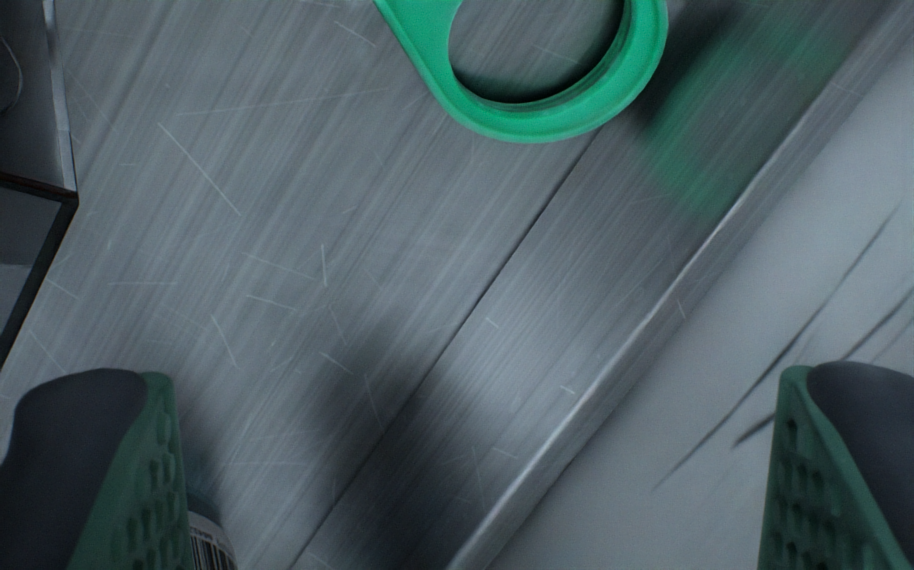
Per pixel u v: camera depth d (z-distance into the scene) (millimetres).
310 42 325
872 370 124
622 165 355
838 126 310
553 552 363
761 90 318
